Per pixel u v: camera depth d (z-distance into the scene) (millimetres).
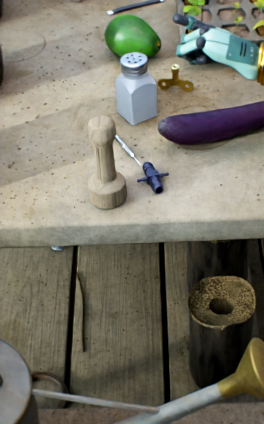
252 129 1190
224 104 1264
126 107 1225
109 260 1826
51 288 1770
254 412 1214
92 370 1603
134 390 1562
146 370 1596
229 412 1217
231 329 1409
